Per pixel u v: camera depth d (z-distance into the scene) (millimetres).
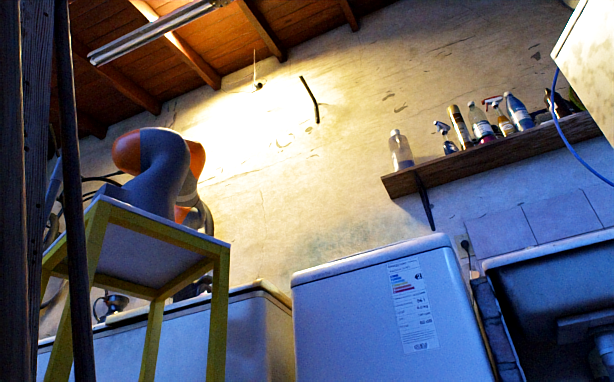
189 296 2008
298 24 3326
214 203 2903
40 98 692
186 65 3520
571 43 708
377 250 1401
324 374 1248
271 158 2914
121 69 3442
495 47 2634
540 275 1432
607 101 635
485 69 2572
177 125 3593
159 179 1295
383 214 2320
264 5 3116
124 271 1283
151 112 3750
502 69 2520
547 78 2360
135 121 3905
